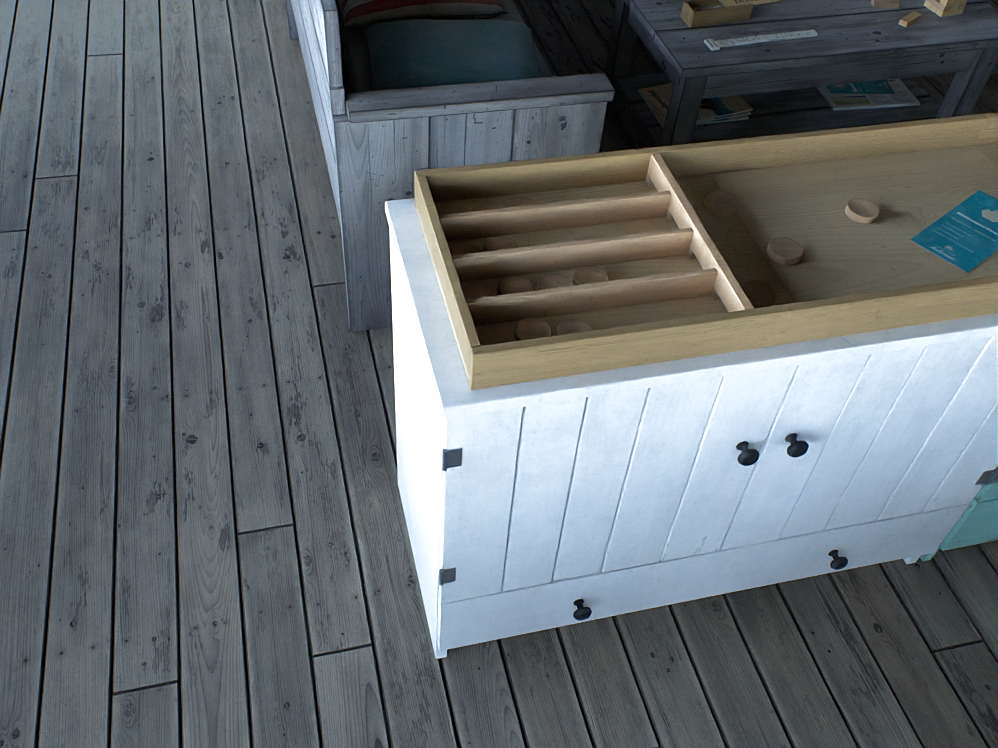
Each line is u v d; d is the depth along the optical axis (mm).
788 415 1444
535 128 2063
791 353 1332
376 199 2099
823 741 1743
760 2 2663
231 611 1845
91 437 2109
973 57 2781
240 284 2470
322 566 1924
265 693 1739
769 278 1417
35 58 3136
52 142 2835
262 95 3077
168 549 1930
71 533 1942
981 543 2059
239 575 1919
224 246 2567
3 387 2190
